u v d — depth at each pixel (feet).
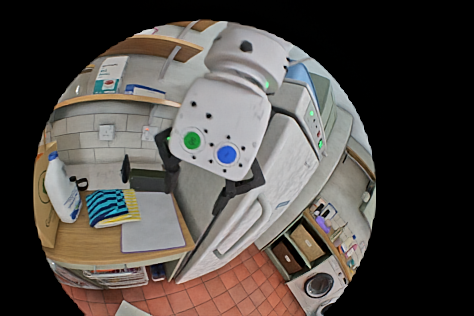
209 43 1.057
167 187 0.557
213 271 3.707
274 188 0.970
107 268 0.995
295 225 4.930
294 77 0.553
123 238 1.016
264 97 0.267
